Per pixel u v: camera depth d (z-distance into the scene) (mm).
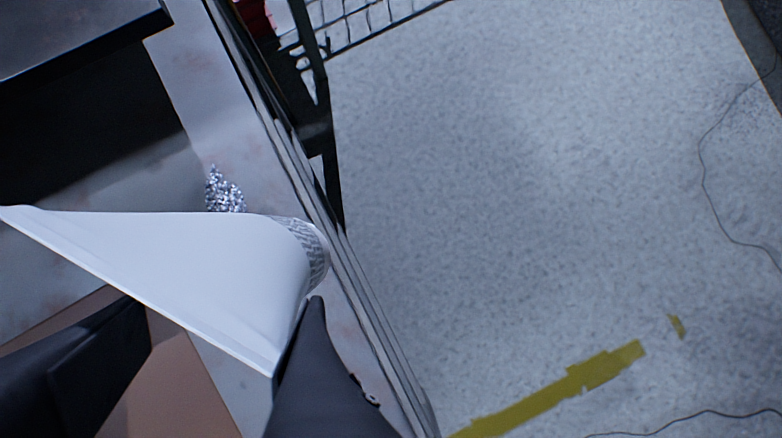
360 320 389
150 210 404
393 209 1276
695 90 1318
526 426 1192
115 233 114
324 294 392
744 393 1199
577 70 1329
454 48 1342
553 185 1282
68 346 101
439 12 1358
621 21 1350
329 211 1073
